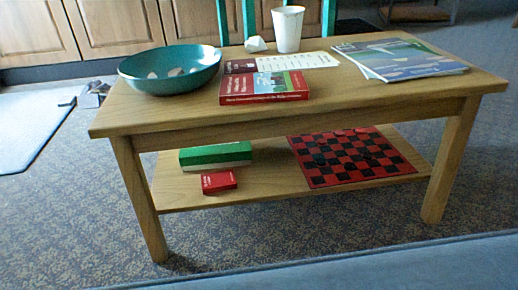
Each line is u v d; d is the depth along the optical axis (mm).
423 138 1283
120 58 2115
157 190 899
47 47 2021
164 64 855
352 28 2474
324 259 348
